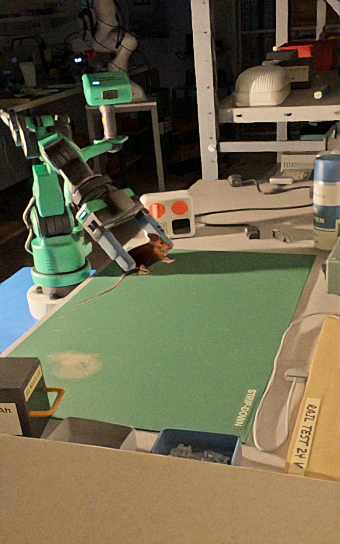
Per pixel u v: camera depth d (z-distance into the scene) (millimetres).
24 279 1522
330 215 1291
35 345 1034
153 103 3716
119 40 3685
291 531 396
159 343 1011
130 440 763
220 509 415
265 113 1887
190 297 1161
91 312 1131
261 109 1886
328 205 1283
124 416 840
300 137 3100
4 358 814
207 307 1118
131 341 1024
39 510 426
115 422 829
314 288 1169
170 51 8522
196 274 1257
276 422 812
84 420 798
